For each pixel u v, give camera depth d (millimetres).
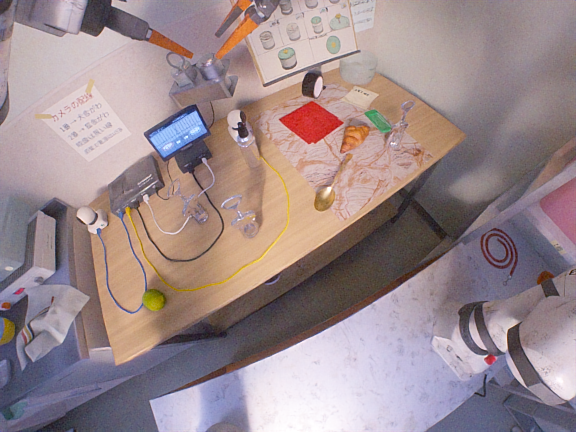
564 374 154
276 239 573
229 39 289
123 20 183
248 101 840
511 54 482
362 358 508
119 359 467
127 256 602
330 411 456
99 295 553
